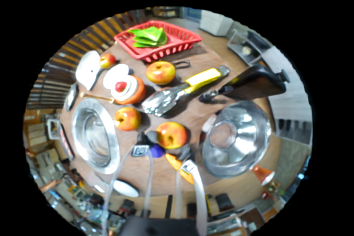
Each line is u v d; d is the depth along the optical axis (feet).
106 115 0.640
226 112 0.387
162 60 0.485
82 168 1.015
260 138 0.308
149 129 0.626
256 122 0.320
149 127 0.623
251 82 0.201
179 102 0.558
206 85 0.503
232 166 0.396
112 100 0.523
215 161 0.445
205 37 1.596
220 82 0.478
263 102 2.133
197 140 0.602
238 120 0.412
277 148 2.361
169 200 1.461
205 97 0.415
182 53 0.445
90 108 0.679
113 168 0.781
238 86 0.295
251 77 0.171
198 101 0.540
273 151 2.472
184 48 0.416
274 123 2.180
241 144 0.436
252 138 0.372
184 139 0.451
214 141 0.587
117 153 0.713
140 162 0.707
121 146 0.696
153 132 0.395
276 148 2.383
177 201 0.168
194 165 0.340
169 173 0.698
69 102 0.658
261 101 2.153
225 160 0.446
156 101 0.378
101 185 1.019
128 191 0.859
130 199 4.809
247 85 0.242
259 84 0.178
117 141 0.686
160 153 0.539
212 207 4.123
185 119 0.579
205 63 0.449
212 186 3.428
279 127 1.768
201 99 0.472
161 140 0.443
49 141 4.854
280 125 1.704
